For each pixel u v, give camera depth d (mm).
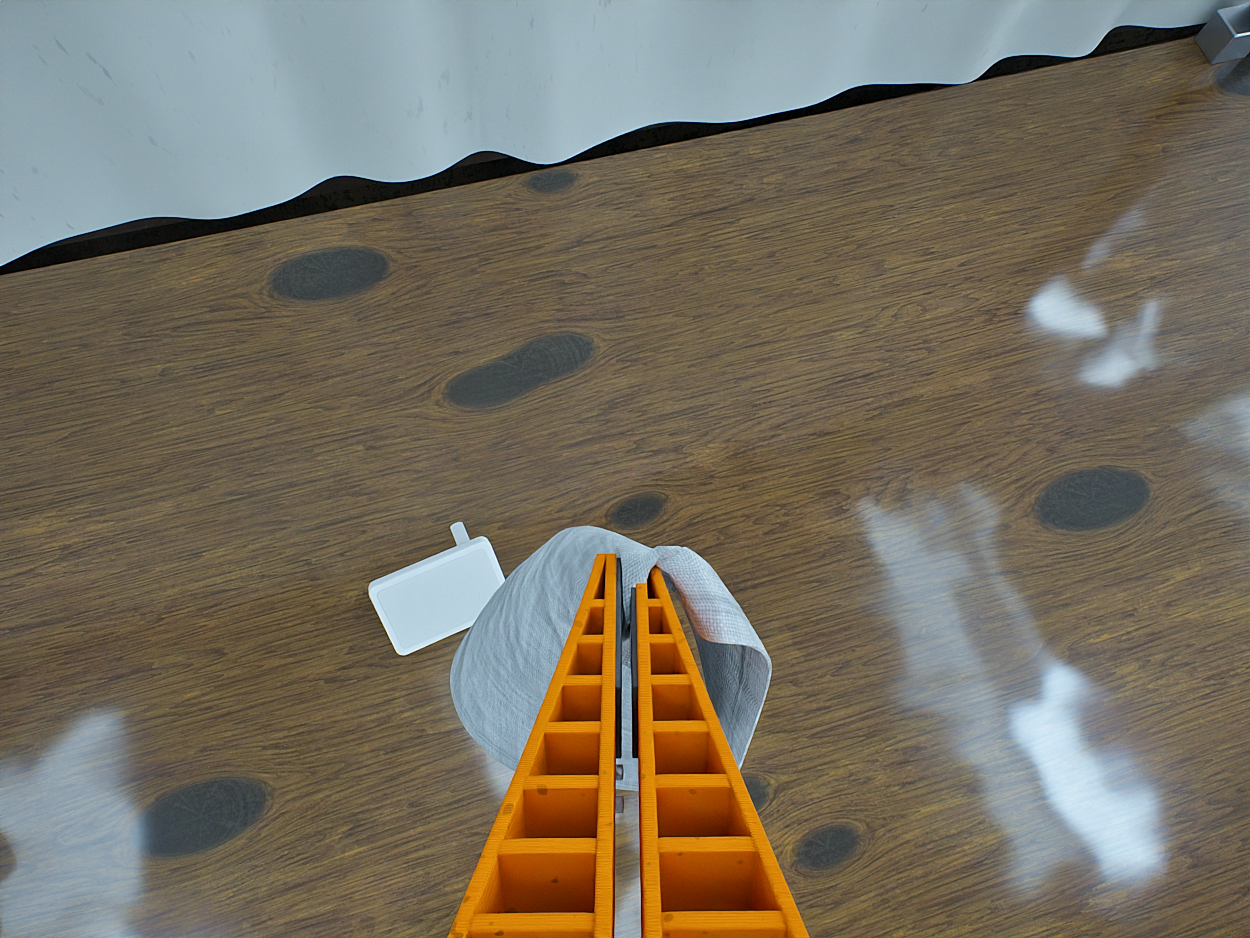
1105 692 659
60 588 638
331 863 585
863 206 803
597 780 123
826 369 741
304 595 647
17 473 665
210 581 646
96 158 680
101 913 567
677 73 769
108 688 615
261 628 636
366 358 717
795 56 773
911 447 720
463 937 102
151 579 644
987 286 780
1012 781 632
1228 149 853
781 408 725
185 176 703
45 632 626
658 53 742
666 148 812
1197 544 706
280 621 639
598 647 152
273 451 684
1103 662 667
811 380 736
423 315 735
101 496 663
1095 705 655
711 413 720
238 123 673
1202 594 691
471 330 733
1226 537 709
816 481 704
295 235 754
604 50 709
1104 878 613
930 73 849
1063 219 812
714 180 803
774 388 731
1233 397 756
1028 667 662
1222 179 840
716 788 123
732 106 809
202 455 680
